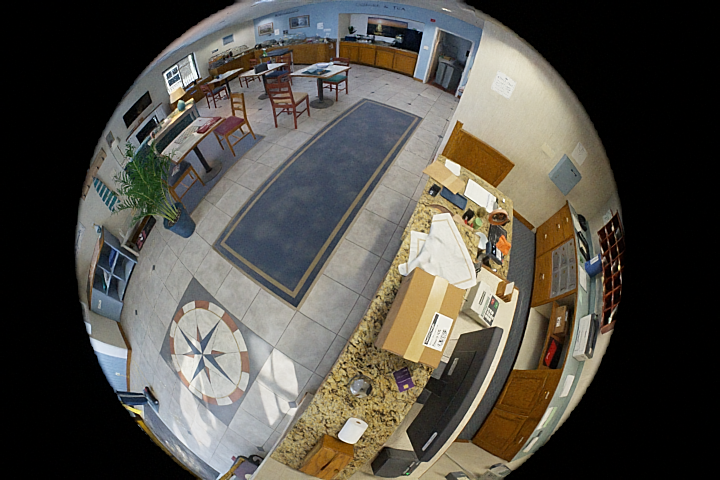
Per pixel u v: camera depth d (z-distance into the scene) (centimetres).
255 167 228.7
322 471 32.7
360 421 48.9
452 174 134.4
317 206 207.5
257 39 346.6
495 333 45.3
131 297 149.9
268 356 150.8
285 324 162.8
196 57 217.5
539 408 57.9
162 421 81.6
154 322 145.5
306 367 149.6
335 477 37.3
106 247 112.0
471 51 207.6
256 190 214.0
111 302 110.3
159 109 242.3
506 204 129.1
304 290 174.9
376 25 278.2
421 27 233.2
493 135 153.8
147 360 122.0
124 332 125.1
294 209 205.4
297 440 45.4
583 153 64.0
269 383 141.0
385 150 245.6
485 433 97.0
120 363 80.8
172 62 141.5
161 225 194.2
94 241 78.8
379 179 224.7
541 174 142.0
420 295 54.7
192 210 203.3
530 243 205.0
